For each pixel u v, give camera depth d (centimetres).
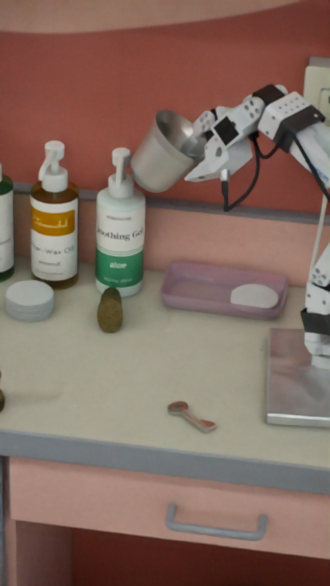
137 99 198.7
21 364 190.6
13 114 202.3
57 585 226.4
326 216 202.2
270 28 191.5
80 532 235.4
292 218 201.7
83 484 184.2
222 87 196.2
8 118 202.6
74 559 238.2
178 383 188.5
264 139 198.9
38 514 187.5
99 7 193.3
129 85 197.9
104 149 202.9
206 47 193.9
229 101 197.0
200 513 183.9
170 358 192.7
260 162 200.6
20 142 204.1
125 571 237.9
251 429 181.7
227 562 234.2
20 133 203.5
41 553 210.7
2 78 199.9
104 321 196.0
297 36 191.5
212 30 192.7
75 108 200.6
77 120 201.4
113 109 199.9
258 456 177.8
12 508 187.6
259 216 202.2
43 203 197.6
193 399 186.1
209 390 187.6
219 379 189.5
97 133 201.9
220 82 195.9
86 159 204.0
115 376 189.3
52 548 218.8
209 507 183.2
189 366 191.4
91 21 194.3
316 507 181.0
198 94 197.2
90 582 240.0
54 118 201.7
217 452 178.1
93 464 180.8
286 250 204.3
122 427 181.3
